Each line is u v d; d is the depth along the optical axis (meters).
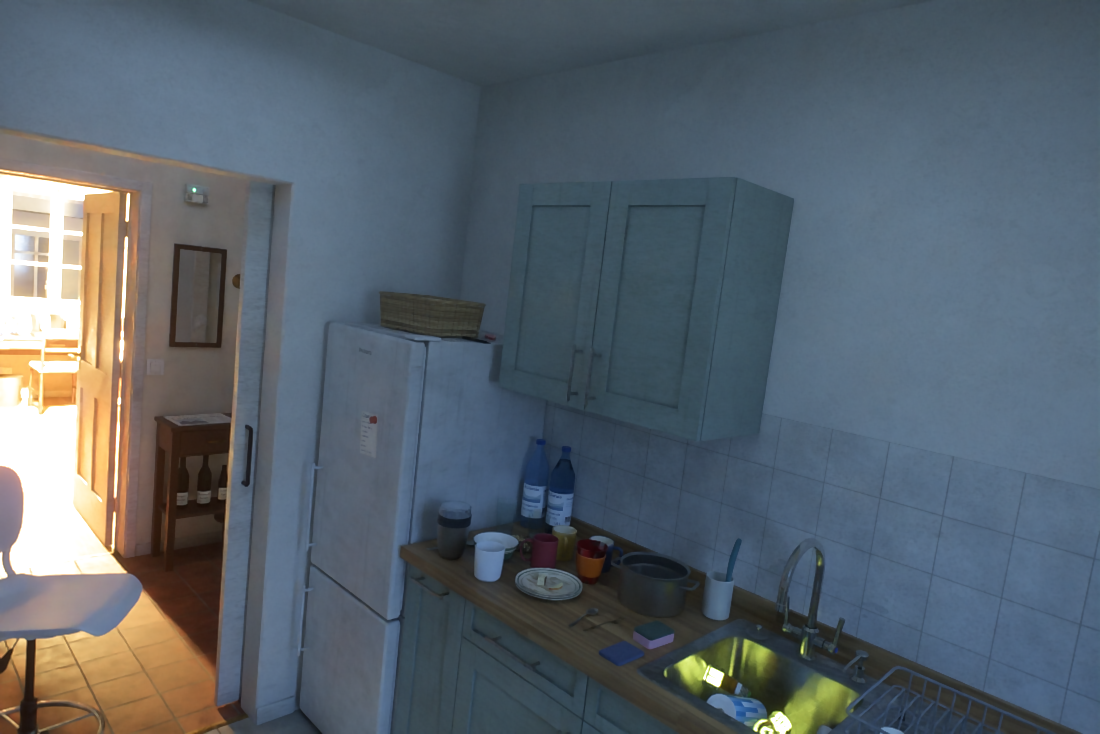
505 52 2.487
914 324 1.759
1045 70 1.567
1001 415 1.627
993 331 1.638
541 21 2.158
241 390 2.628
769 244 1.922
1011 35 1.612
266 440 2.622
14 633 1.915
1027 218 1.591
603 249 2.047
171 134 2.177
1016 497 1.606
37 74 1.925
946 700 1.693
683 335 1.859
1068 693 1.538
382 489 2.327
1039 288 1.575
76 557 3.922
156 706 2.740
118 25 2.036
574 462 2.580
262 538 2.648
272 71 2.358
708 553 2.180
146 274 3.823
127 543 3.973
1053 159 1.556
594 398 2.060
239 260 4.169
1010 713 1.600
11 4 1.863
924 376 1.743
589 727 1.750
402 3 2.142
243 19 2.269
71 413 7.037
